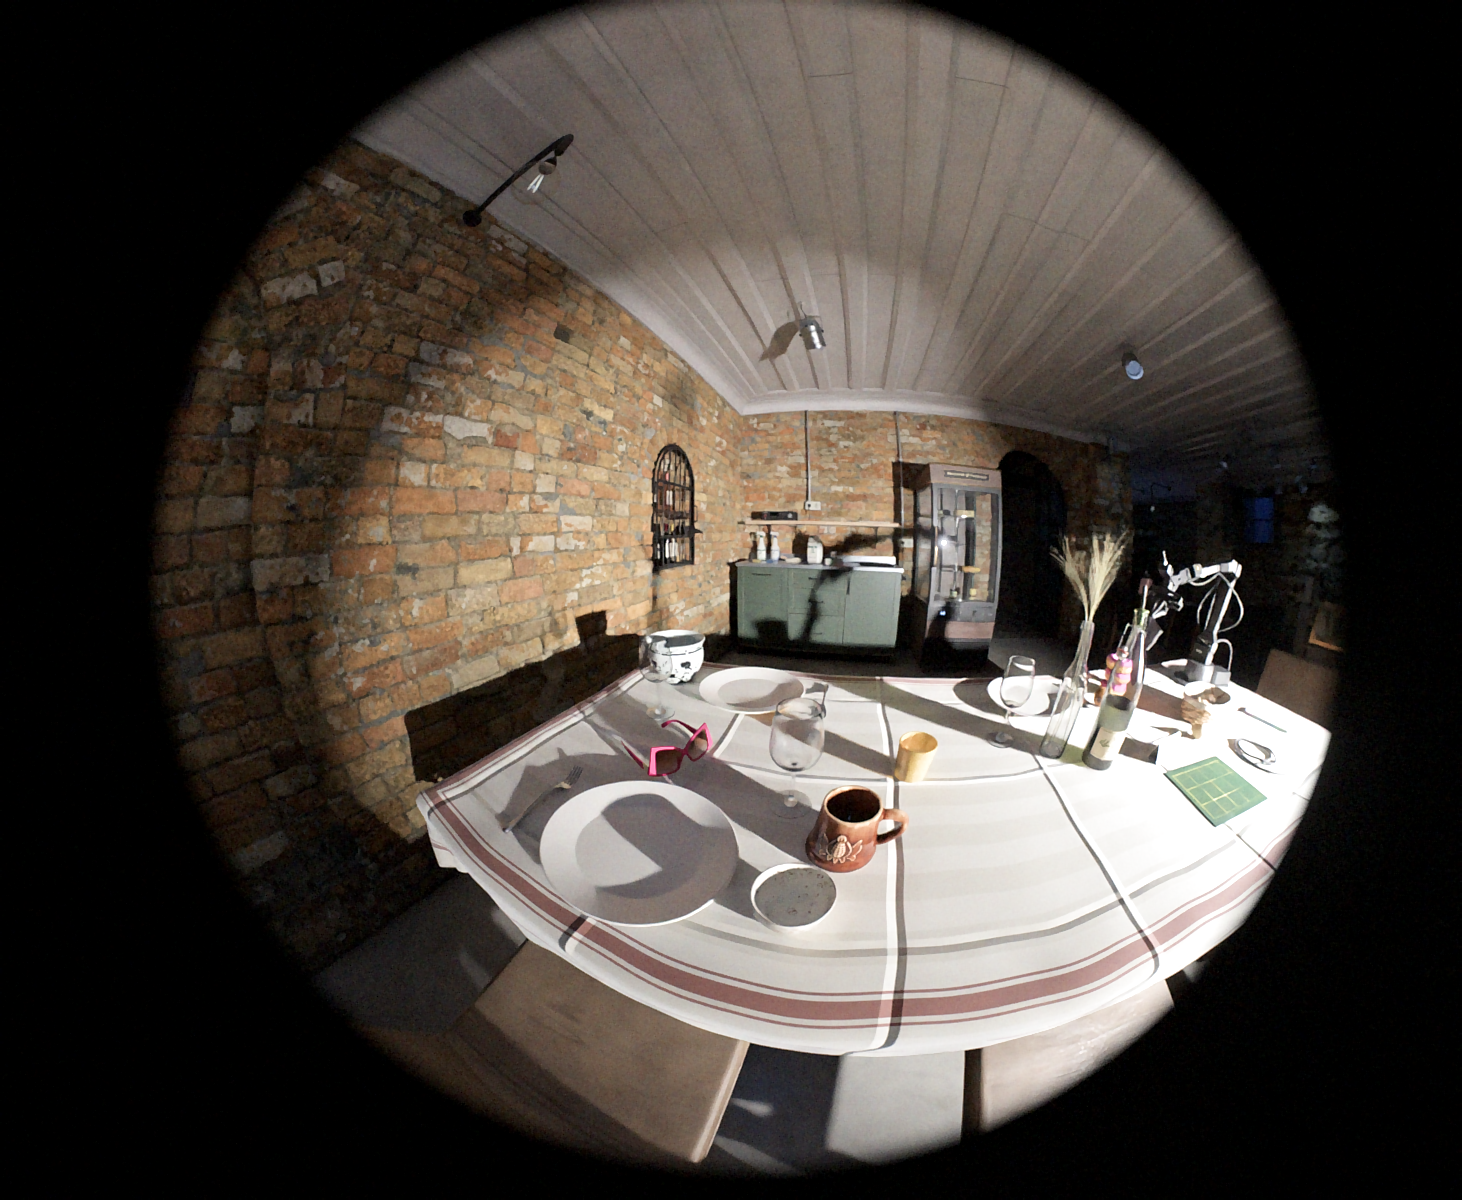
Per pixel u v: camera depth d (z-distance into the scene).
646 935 0.188
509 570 1.023
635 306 1.432
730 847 0.326
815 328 1.630
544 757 0.487
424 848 0.443
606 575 1.611
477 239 0.424
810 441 3.321
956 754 0.494
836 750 0.574
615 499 1.646
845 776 0.491
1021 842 0.238
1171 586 0.380
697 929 0.206
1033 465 3.598
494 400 0.837
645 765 0.482
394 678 0.536
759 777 0.504
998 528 2.221
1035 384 1.787
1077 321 0.820
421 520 0.651
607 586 1.632
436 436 0.643
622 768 0.503
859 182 0.544
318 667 0.285
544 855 0.254
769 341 2.070
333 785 0.229
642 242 0.940
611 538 1.632
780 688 0.851
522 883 0.206
